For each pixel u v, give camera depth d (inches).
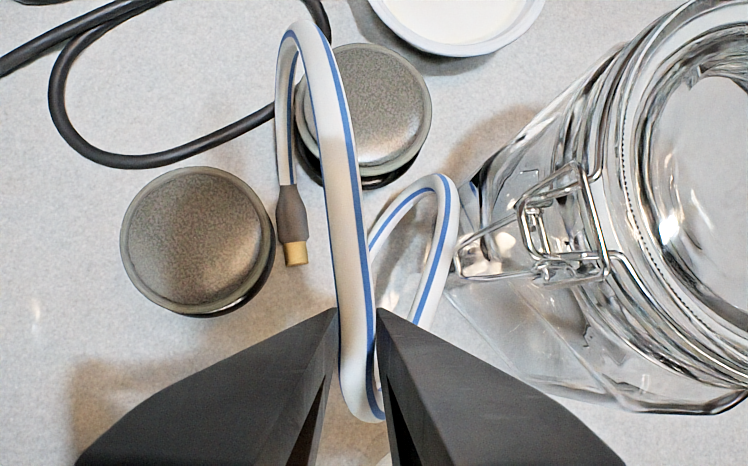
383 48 10.83
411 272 12.14
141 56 12.34
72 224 11.63
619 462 2.82
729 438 12.22
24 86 11.99
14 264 11.40
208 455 2.83
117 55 12.29
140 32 12.42
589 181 5.99
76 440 10.99
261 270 9.97
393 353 4.60
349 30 12.90
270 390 3.61
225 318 11.62
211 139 11.91
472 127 12.80
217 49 12.53
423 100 10.75
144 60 12.33
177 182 9.88
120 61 12.27
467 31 11.82
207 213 9.81
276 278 11.85
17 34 12.15
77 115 12.00
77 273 11.48
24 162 11.74
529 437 3.06
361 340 5.18
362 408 5.63
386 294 12.01
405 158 10.55
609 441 11.96
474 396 3.57
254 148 12.25
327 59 5.80
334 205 5.04
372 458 10.85
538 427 3.17
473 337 12.04
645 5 13.74
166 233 9.68
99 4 12.43
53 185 11.72
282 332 4.73
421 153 12.59
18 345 11.16
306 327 4.90
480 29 11.87
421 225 12.33
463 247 8.38
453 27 11.80
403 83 10.56
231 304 10.39
